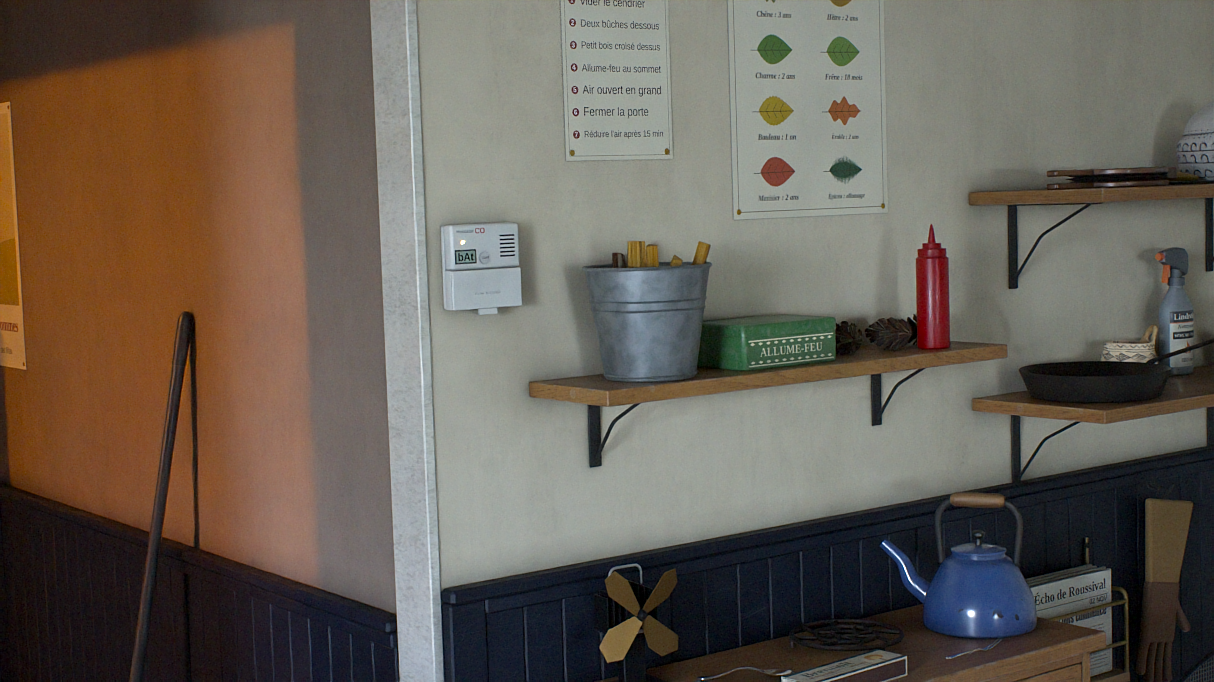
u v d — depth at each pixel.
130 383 3.493
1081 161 3.430
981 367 3.284
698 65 2.845
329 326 2.808
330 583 2.872
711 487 2.901
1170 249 3.511
